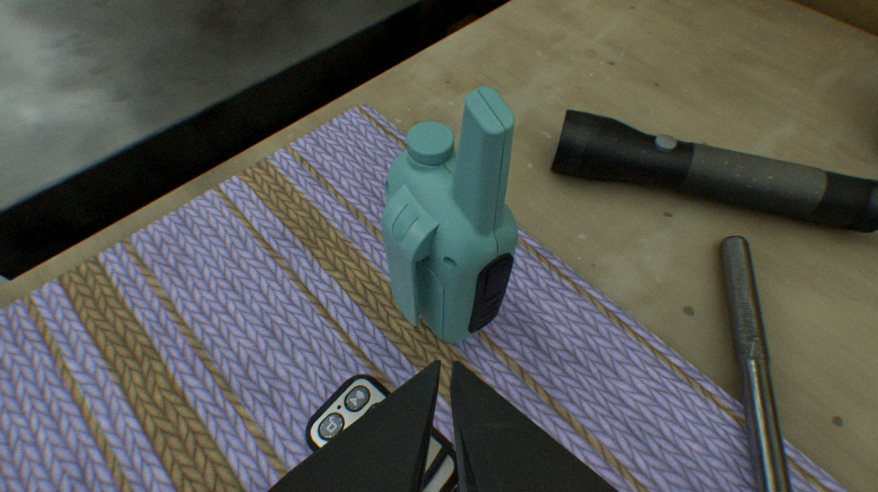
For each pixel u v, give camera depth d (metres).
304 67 0.338
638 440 0.194
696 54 0.338
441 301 0.166
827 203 0.236
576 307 0.226
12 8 0.361
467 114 0.107
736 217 0.260
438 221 0.139
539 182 0.273
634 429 0.196
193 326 0.219
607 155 0.248
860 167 0.281
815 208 0.239
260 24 0.354
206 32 0.348
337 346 0.214
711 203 0.265
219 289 0.229
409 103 0.308
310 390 0.203
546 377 0.207
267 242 0.244
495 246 0.139
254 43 0.341
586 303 0.227
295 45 0.340
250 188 0.264
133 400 0.201
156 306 0.224
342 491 0.063
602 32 0.352
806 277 0.240
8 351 0.212
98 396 0.202
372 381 0.194
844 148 0.289
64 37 0.342
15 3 0.365
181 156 0.315
